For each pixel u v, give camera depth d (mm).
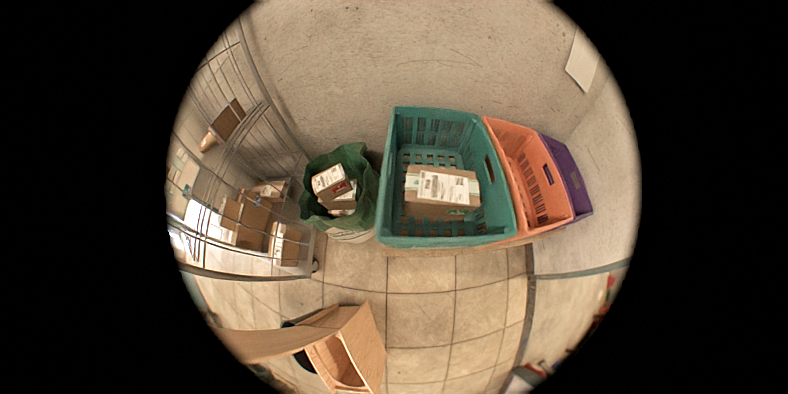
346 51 253
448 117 428
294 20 108
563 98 239
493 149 332
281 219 668
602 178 187
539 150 392
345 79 337
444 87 366
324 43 213
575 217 231
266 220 639
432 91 383
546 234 410
